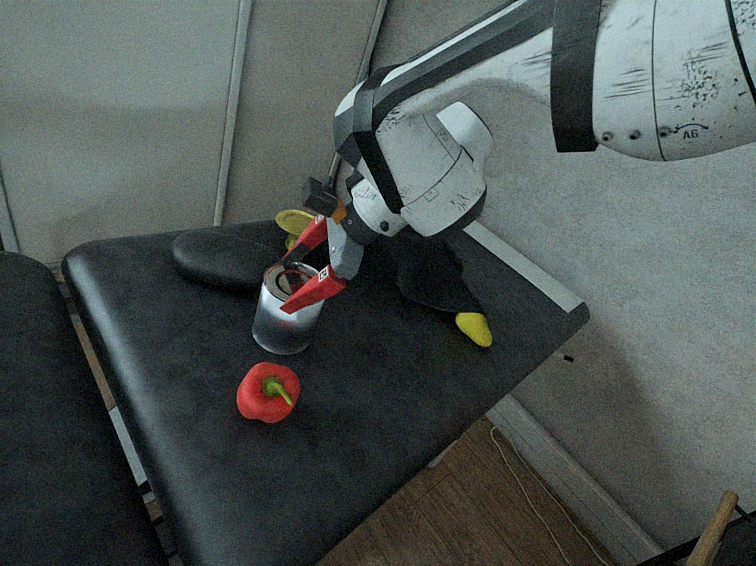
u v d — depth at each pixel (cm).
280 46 151.4
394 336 76.4
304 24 151.6
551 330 99.9
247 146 170.4
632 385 125.8
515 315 98.1
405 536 118.4
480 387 75.0
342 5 155.7
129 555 39.1
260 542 43.4
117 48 118.6
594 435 137.7
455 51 27.3
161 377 54.3
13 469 39.9
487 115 146.3
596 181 123.2
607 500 135.2
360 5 160.2
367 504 52.5
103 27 113.6
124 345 56.9
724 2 18.0
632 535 129.3
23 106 114.2
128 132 135.2
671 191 109.7
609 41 21.4
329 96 179.2
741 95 19.0
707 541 62.4
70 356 53.3
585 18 21.7
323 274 51.3
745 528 69.7
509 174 144.0
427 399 67.3
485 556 121.8
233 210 187.8
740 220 100.3
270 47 149.4
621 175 117.9
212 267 67.2
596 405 135.4
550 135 131.0
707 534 63.7
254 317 68.0
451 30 151.2
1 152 117.9
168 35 124.2
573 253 132.2
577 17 21.9
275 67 155.5
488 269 112.3
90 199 141.8
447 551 119.2
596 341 131.7
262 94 159.4
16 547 35.6
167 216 164.5
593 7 21.4
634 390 125.7
